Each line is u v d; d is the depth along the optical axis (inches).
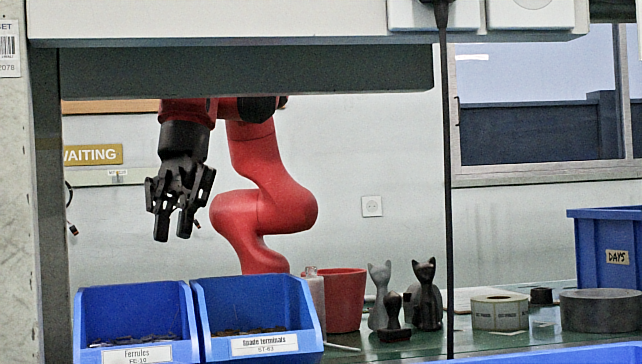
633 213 56.54
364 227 142.28
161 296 34.65
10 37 26.65
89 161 132.51
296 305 33.41
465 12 29.68
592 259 62.71
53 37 26.96
